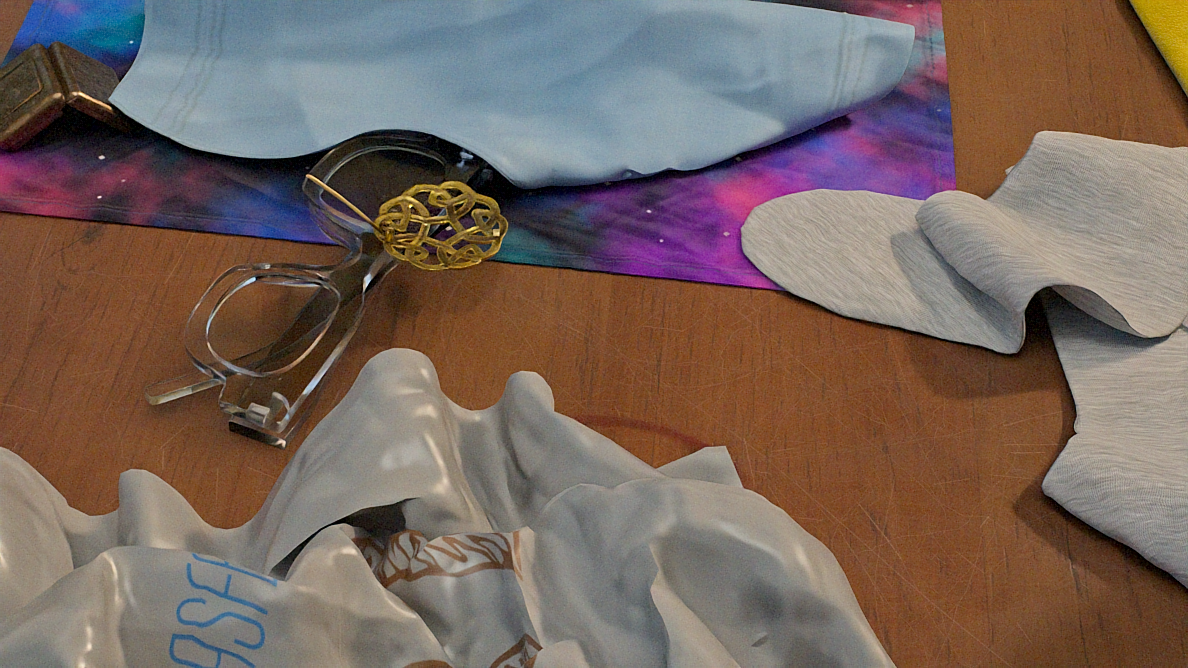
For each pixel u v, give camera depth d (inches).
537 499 24.34
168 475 25.70
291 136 30.69
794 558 21.62
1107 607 25.10
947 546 25.69
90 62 31.08
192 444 26.13
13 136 29.94
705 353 28.02
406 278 28.74
